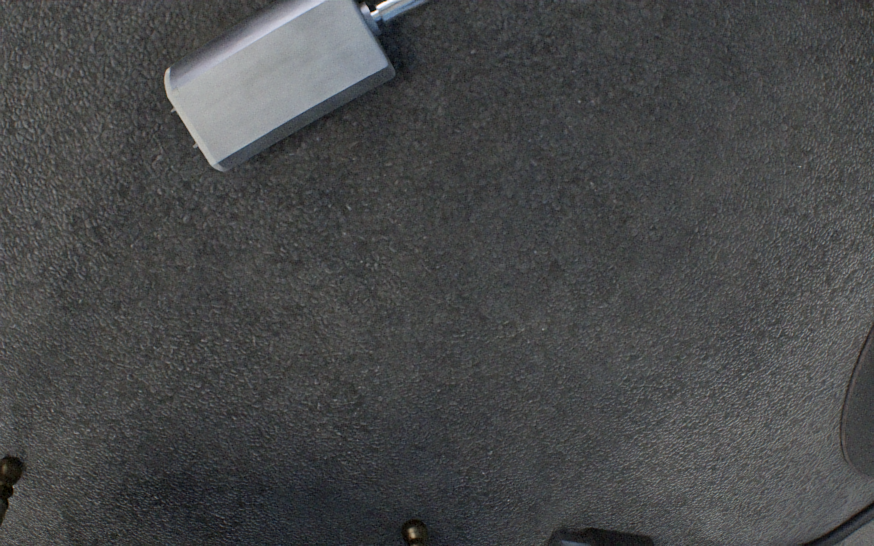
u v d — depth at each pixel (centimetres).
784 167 13.2
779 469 17.9
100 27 10.4
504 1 11.1
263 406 14.4
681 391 15.7
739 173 13.1
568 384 15.1
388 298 13.5
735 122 12.6
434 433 15.3
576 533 17.7
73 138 11.2
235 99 9.8
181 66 9.8
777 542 20.0
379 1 10.1
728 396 16.1
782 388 16.3
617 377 15.2
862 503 20.1
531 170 12.6
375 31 10.1
